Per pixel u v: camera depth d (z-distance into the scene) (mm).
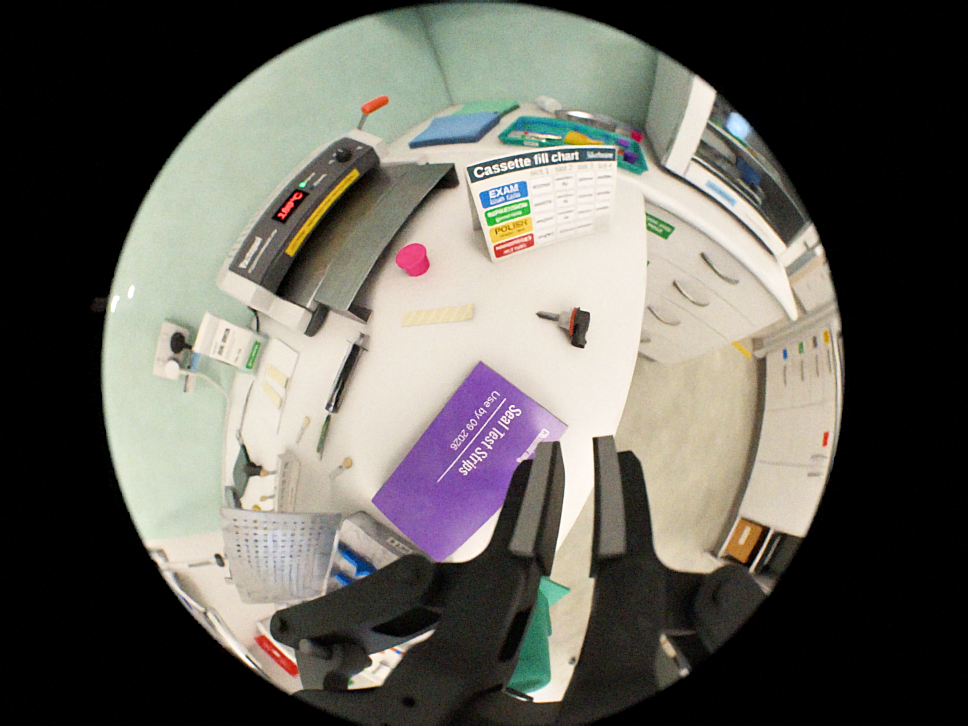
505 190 170
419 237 282
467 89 383
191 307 180
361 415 242
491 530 191
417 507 181
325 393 259
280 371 285
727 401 792
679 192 222
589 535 857
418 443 193
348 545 209
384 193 262
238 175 139
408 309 258
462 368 230
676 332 592
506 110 357
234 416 312
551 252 239
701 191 212
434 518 176
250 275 194
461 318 240
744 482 583
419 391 234
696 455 799
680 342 623
